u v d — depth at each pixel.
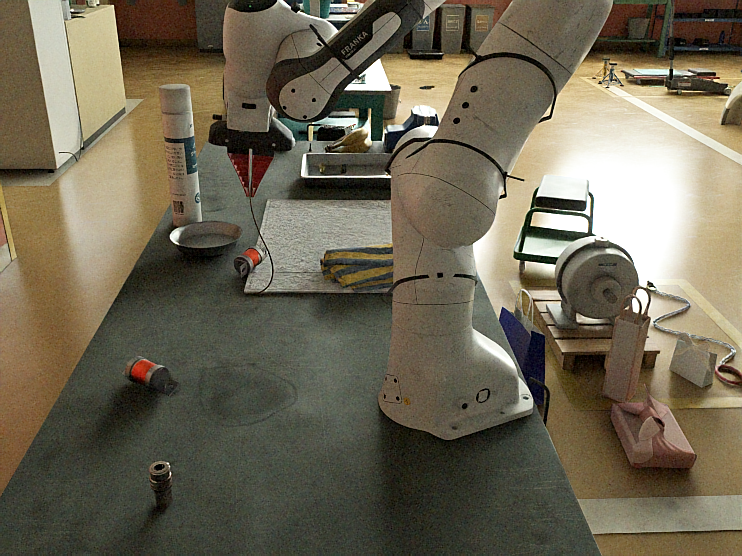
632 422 2.283
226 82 1.131
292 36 1.069
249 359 1.175
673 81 7.273
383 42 0.984
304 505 0.878
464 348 0.992
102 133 5.610
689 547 1.894
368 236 1.644
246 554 0.808
